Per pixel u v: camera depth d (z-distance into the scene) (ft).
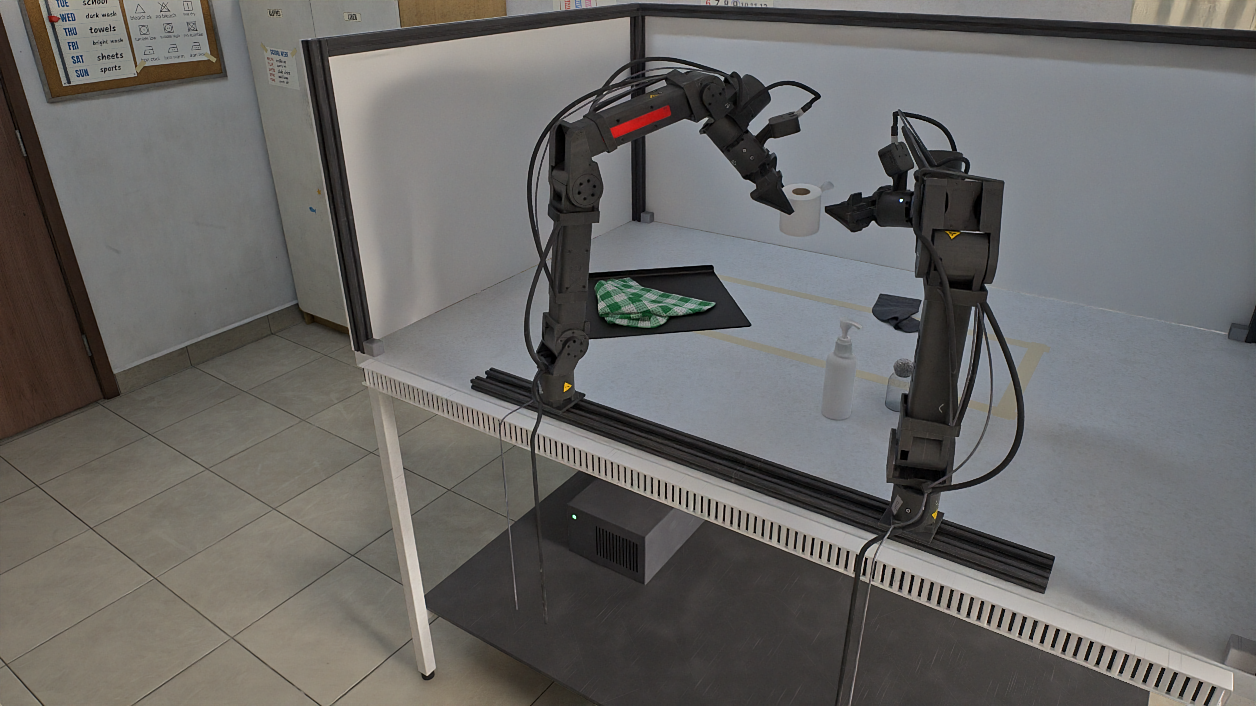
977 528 3.677
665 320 5.686
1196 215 5.316
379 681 6.648
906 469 3.566
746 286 6.288
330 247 11.680
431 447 9.764
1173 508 3.783
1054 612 3.219
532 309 5.928
